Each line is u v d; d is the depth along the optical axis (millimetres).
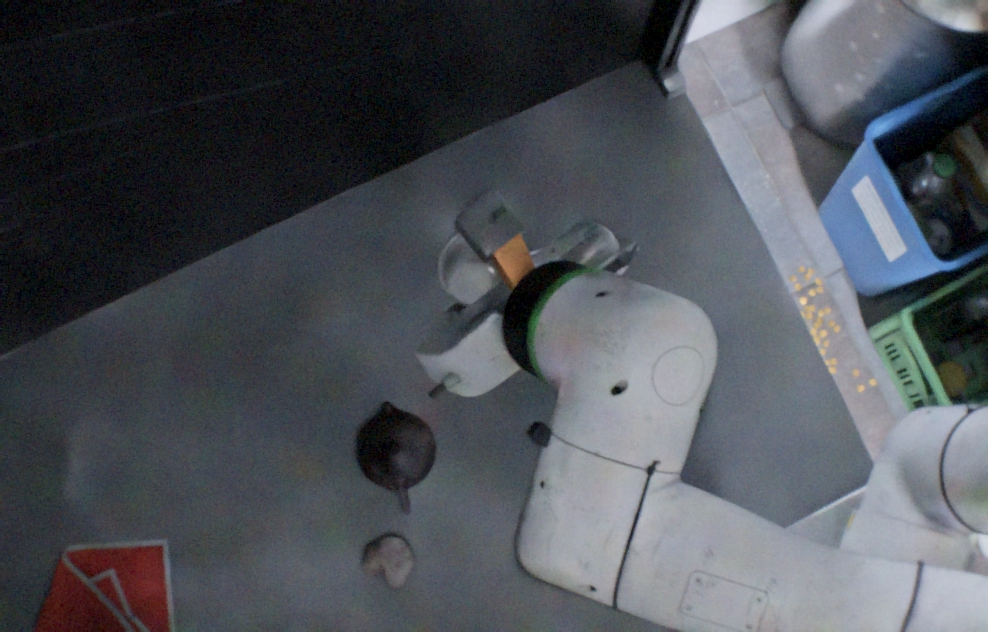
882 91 1976
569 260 1102
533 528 924
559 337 951
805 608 859
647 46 1476
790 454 1451
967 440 1108
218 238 1437
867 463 1450
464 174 1499
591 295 947
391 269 1482
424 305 1476
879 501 1217
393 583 1394
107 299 1455
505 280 1071
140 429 1452
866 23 1824
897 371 2171
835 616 851
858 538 1213
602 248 1095
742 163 2263
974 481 1086
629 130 1508
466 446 1451
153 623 1417
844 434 1455
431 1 1080
